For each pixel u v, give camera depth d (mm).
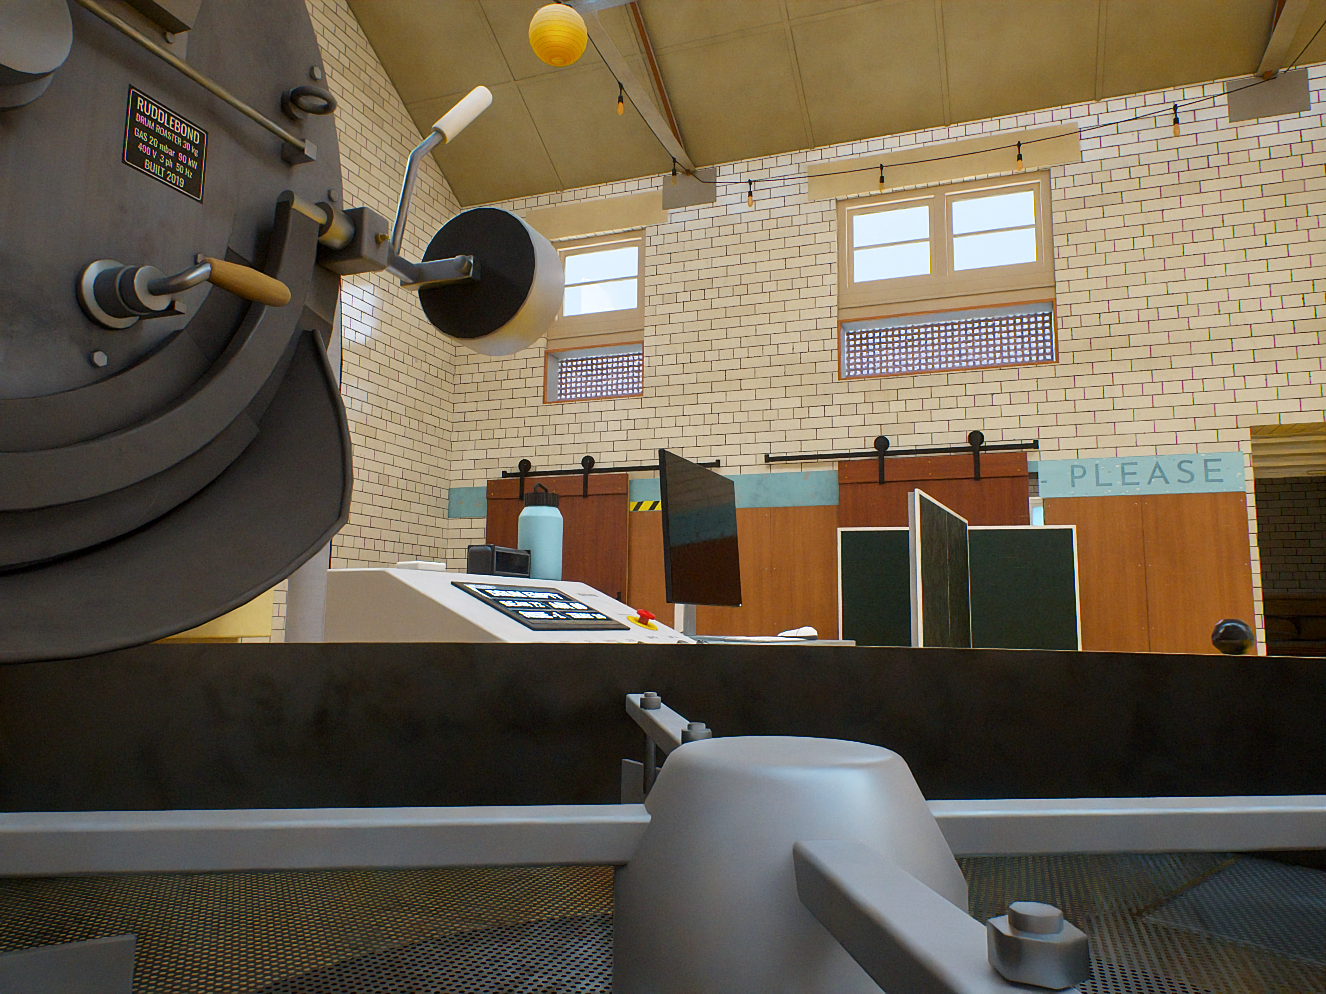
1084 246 6654
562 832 379
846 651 1054
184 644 853
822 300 7291
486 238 1199
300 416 1001
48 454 733
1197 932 641
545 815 383
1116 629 6250
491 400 8253
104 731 797
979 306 6872
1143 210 6545
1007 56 6617
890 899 272
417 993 511
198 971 539
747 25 6778
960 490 6665
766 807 353
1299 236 6183
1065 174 6764
